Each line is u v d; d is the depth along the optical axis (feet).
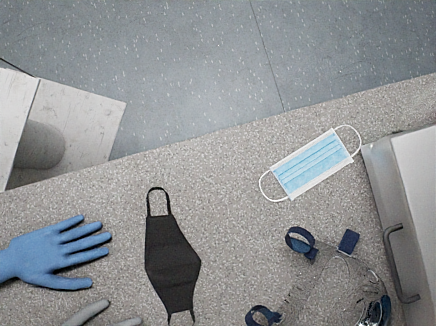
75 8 6.239
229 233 3.176
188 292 3.159
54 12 6.238
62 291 3.162
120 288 3.163
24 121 3.844
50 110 6.153
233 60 6.218
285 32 6.230
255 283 3.165
